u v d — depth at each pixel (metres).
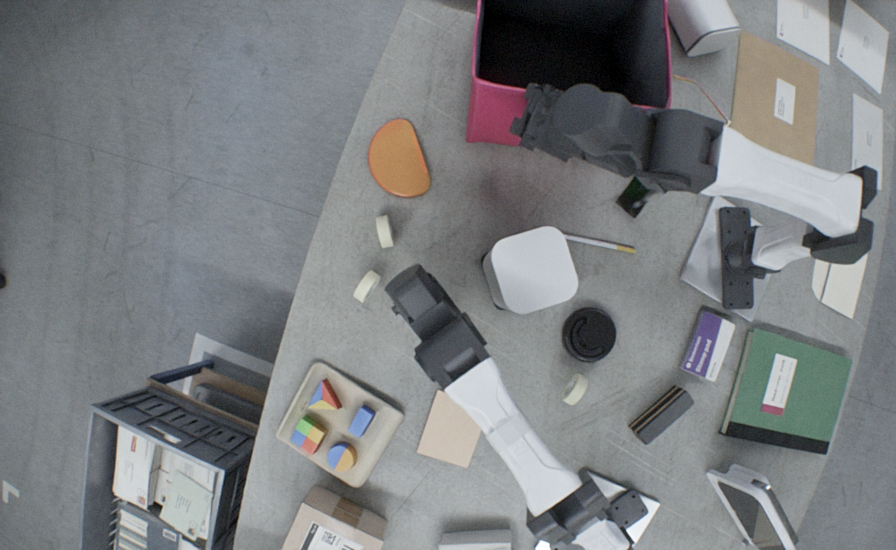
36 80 1.605
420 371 0.869
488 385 0.545
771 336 0.858
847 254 0.459
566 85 0.861
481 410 0.540
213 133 1.628
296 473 0.865
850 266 0.880
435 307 0.602
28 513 1.614
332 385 0.854
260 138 1.633
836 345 0.887
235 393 1.541
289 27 1.632
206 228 1.630
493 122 0.733
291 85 1.634
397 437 0.869
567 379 0.875
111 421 1.041
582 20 0.821
